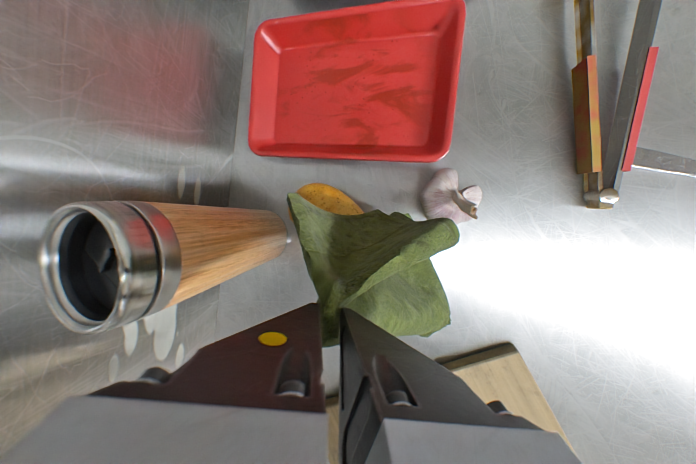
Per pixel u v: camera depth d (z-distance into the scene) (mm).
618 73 201
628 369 206
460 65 235
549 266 220
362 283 108
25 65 145
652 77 195
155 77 213
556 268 218
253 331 68
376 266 117
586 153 197
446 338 248
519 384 216
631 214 202
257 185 306
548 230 219
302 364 60
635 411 206
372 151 243
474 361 229
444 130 220
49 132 159
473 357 235
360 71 261
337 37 263
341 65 267
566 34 210
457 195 194
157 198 232
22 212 153
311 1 277
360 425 56
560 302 219
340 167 274
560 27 211
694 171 186
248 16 301
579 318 215
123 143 198
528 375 214
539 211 221
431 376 64
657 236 198
